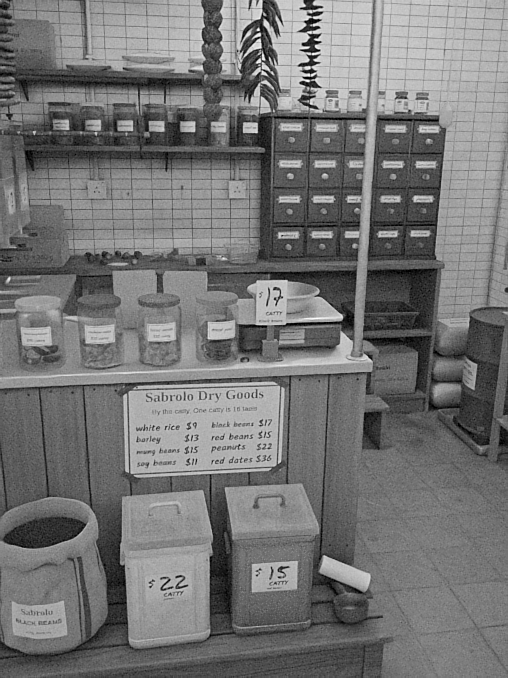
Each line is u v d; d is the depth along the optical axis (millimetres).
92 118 3014
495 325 3004
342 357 1787
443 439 3229
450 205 3606
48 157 3203
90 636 1587
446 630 1975
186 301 2001
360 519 2543
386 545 2383
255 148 3106
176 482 1777
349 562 1944
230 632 1655
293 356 1790
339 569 1785
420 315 3553
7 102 1384
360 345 1763
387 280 3643
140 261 3214
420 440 3215
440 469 2936
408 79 3376
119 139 3063
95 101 3166
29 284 2742
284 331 1803
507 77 3455
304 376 1749
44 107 3137
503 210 3606
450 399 3564
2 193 2328
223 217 3424
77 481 1730
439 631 1970
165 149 3042
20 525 1635
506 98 3487
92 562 1569
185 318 2018
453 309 3789
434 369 3504
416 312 3410
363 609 1655
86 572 1547
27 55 2848
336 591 1781
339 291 3616
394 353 3458
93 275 3021
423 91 3405
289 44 3234
